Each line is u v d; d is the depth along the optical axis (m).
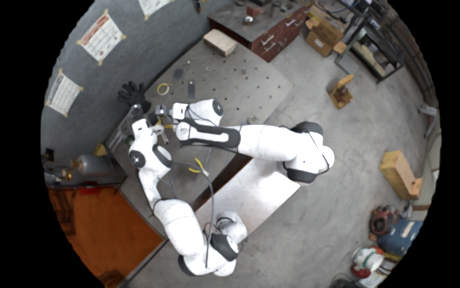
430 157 1.853
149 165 0.555
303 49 2.229
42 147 0.410
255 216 1.135
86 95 0.762
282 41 1.803
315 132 0.534
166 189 0.990
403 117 2.184
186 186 1.000
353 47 2.093
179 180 1.003
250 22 1.169
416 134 2.161
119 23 0.629
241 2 1.267
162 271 1.641
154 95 1.082
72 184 0.981
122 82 1.018
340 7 2.557
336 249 1.788
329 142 2.018
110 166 1.212
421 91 2.315
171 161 0.631
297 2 1.314
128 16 0.644
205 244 0.451
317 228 1.838
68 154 0.818
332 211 1.879
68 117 0.683
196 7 1.036
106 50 0.694
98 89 0.840
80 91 0.690
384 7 1.673
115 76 0.916
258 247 1.777
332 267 1.735
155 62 1.183
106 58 0.739
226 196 1.150
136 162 0.526
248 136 0.531
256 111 1.094
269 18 1.241
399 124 2.149
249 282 1.682
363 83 2.209
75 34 0.350
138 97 0.887
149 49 1.022
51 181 0.605
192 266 0.431
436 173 1.261
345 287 1.335
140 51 0.962
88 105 0.829
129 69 0.994
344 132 2.052
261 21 1.229
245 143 0.532
